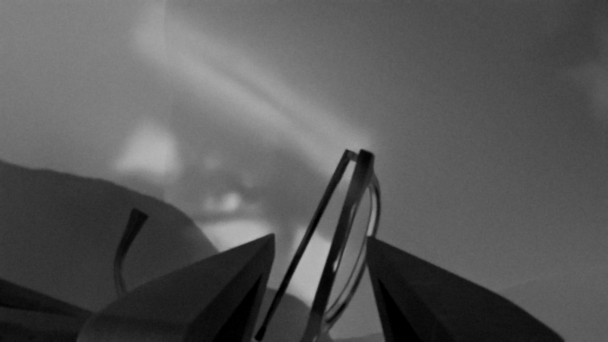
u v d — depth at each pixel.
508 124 0.294
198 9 0.282
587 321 0.303
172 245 0.287
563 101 0.295
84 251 0.285
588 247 0.300
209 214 0.287
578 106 0.296
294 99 0.287
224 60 0.284
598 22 0.294
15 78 0.278
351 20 0.286
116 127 0.282
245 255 0.113
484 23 0.291
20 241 0.283
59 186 0.282
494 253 0.298
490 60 0.292
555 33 0.293
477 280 0.298
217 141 0.286
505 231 0.297
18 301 0.097
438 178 0.294
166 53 0.282
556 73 0.294
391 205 0.293
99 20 0.279
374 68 0.289
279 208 0.289
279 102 0.287
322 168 0.290
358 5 0.286
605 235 0.301
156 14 0.281
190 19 0.282
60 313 0.101
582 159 0.298
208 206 0.287
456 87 0.292
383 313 0.118
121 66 0.281
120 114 0.282
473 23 0.290
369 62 0.288
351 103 0.289
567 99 0.295
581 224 0.300
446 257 0.296
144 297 0.081
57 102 0.280
